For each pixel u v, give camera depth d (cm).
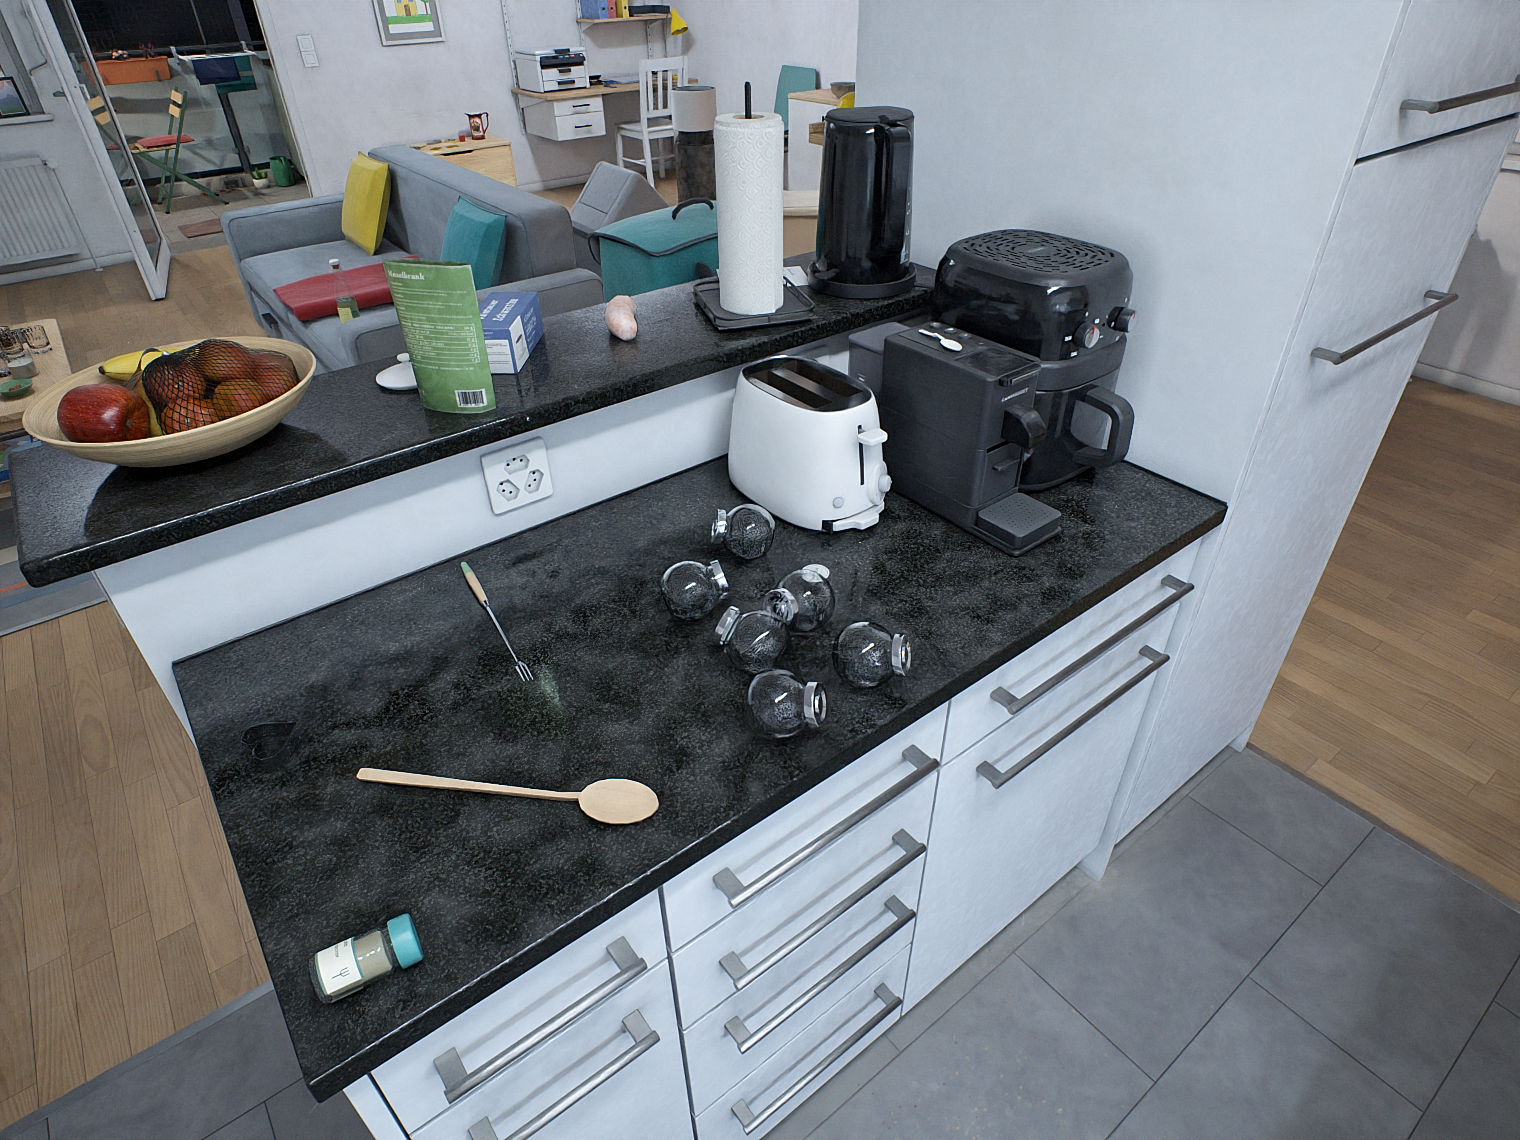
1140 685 141.3
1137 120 113.4
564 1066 85.7
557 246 313.5
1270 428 119.1
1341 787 194.1
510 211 309.9
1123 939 165.6
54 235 517.6
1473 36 102.1
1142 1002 155.6
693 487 129.8
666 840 78.5
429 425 103.4
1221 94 104.4
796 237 428.4
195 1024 155.1
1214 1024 152.1
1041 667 113.0
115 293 503.1
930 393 113.6
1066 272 110.7
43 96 496.4
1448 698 216.0
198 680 97.0
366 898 74.2
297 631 103.8
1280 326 108.8
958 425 111.8
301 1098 144.9
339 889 74.9
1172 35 106.2
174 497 90.6
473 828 80.0
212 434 89.0
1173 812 189.5
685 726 90.0
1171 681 144.0
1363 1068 145.5
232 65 667.2
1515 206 328.3
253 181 723.7
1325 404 128.7
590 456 122.2
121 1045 152.3
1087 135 119.6
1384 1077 144.3
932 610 104.9
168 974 163.1
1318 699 216.7
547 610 106.3
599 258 168.3
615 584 110.4
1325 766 199.1
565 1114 90.2
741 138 115.5
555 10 643.9
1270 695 218.2
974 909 141.4
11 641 244.6
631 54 693.3
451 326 100.2
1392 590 252.2
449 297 98.6
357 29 574.5
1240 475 120.3
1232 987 157.5
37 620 251.4
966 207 140.1
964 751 110.8
